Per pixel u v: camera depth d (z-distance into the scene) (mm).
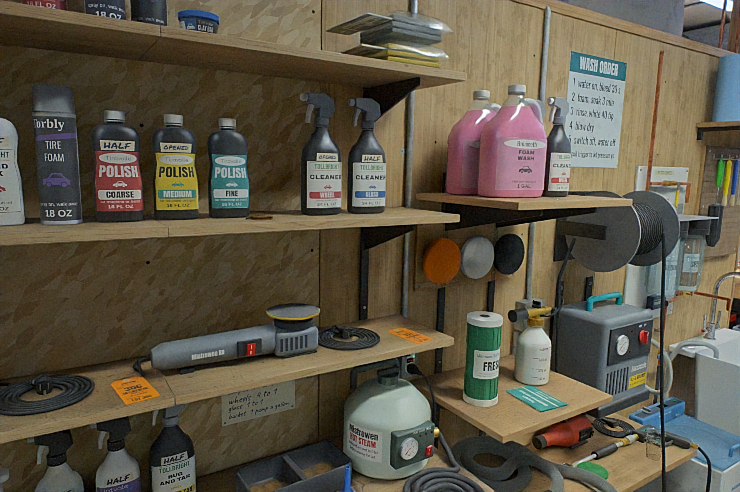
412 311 1572
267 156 1256
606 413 1763
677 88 2182
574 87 1825
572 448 1939
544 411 1397
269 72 1165
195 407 1248
